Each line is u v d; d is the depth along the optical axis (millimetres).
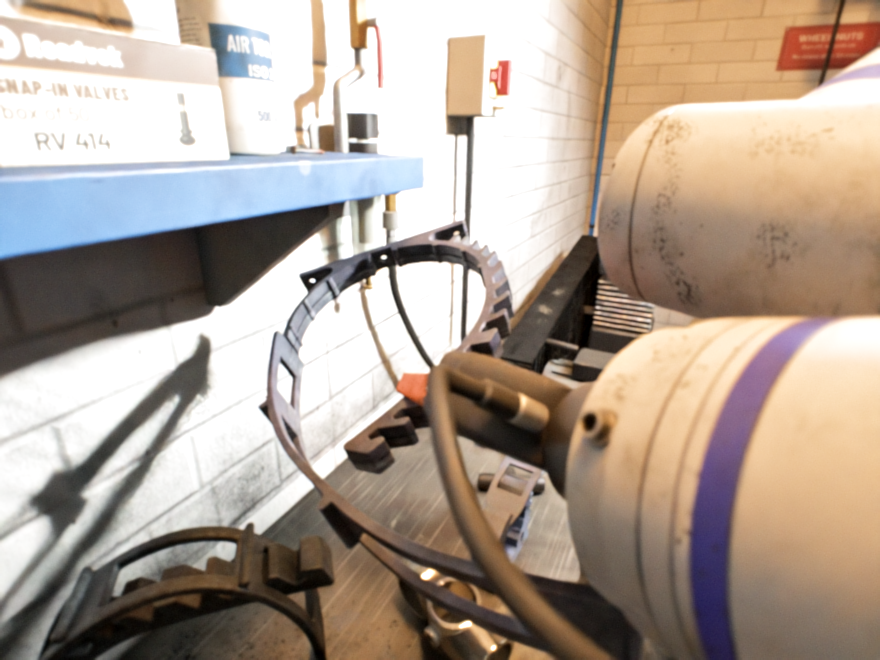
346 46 620
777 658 87
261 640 495
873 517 76
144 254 433
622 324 1613
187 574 340
